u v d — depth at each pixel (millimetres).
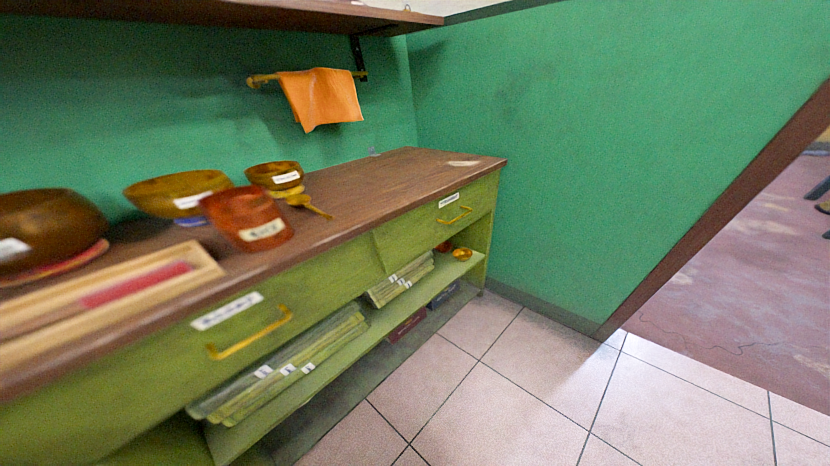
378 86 684
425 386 819
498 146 702
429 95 739
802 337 882
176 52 410
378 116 726
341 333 588
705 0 363
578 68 495
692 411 716
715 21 368
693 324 952
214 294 283
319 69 507
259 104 518
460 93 677
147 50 389
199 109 459
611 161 556
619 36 436
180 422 462
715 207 490
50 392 231
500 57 567
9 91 327
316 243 352
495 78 600
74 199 319
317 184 566
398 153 765
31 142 355
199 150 485
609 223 642
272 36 484
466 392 796
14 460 237
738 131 418
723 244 1350
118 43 368
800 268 1165
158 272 273
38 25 321
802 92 359
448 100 711
